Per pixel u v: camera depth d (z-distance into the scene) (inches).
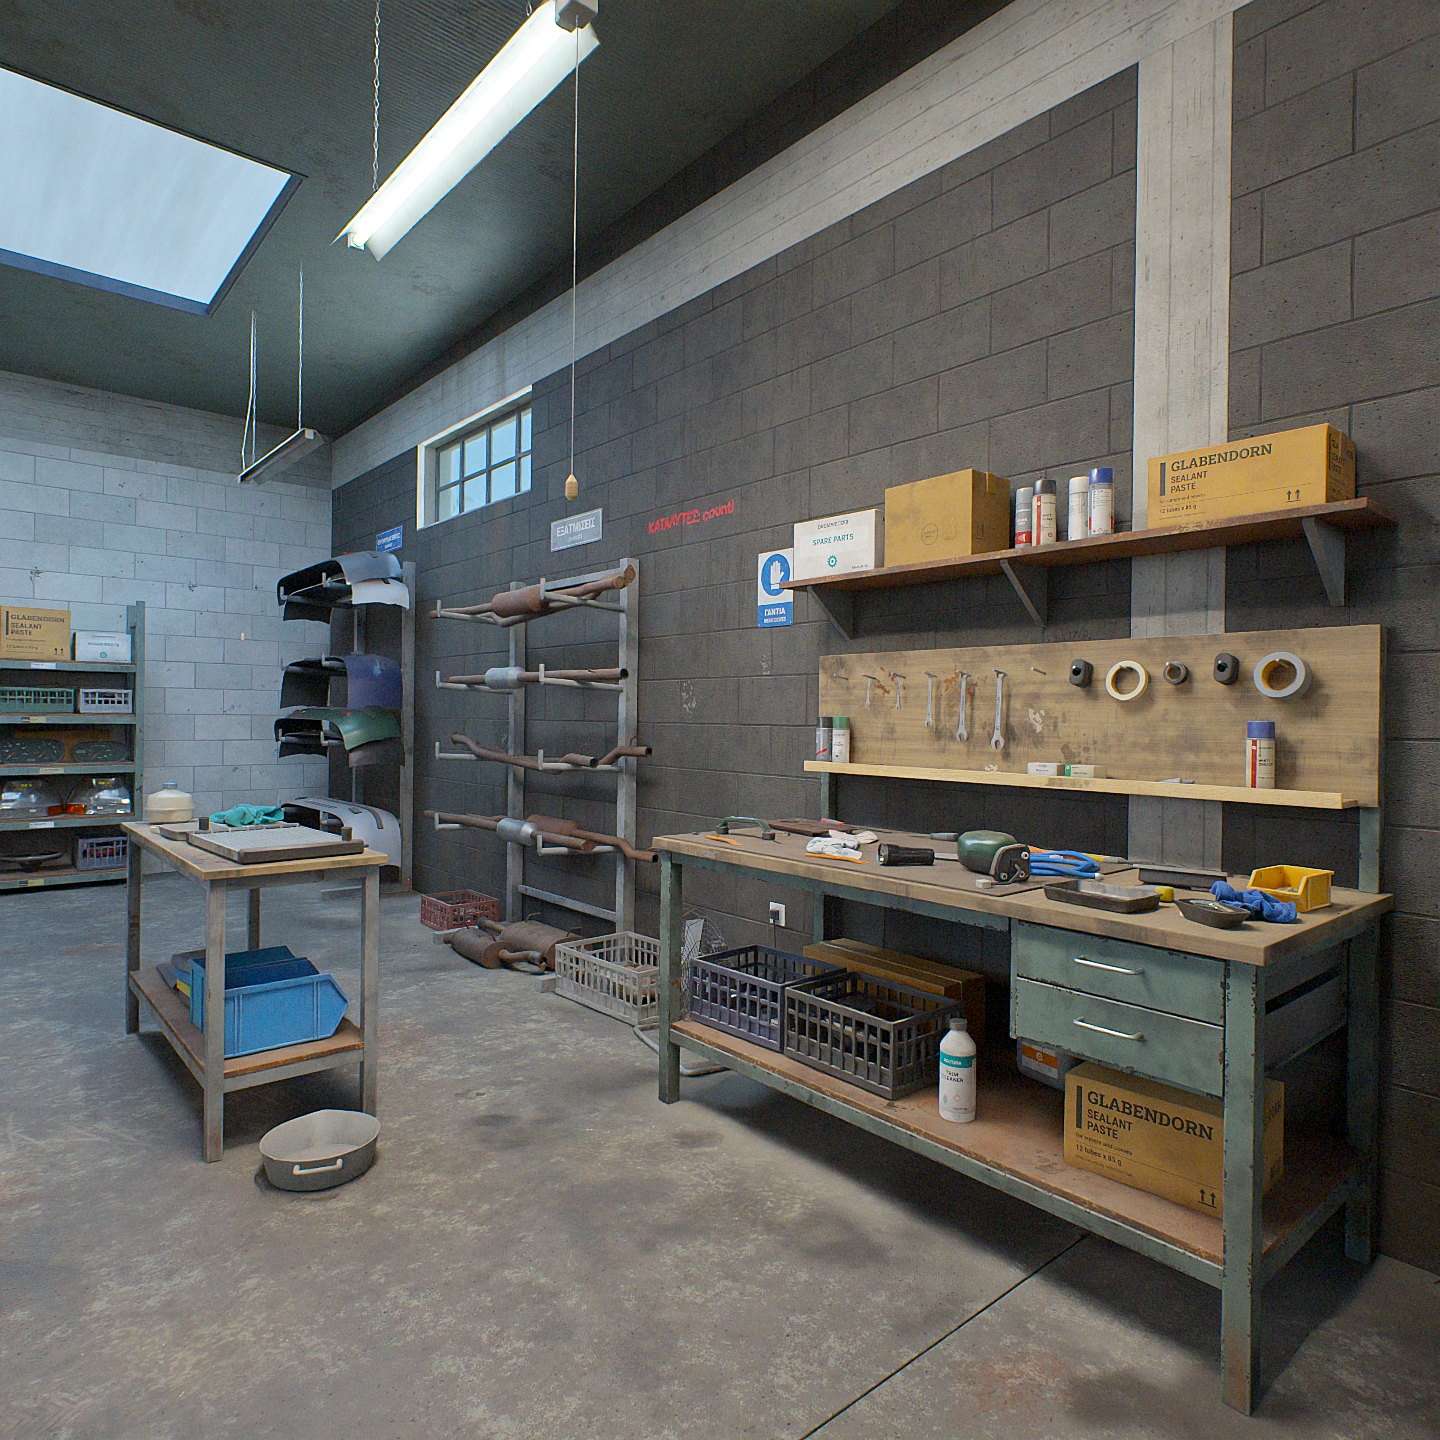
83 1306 75.13
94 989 160.05
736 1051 106.31
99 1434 61.90
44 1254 82.22
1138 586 102.30
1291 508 82.03
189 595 279.79
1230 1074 65.80
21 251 196.21
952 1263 82.58
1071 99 108.79
